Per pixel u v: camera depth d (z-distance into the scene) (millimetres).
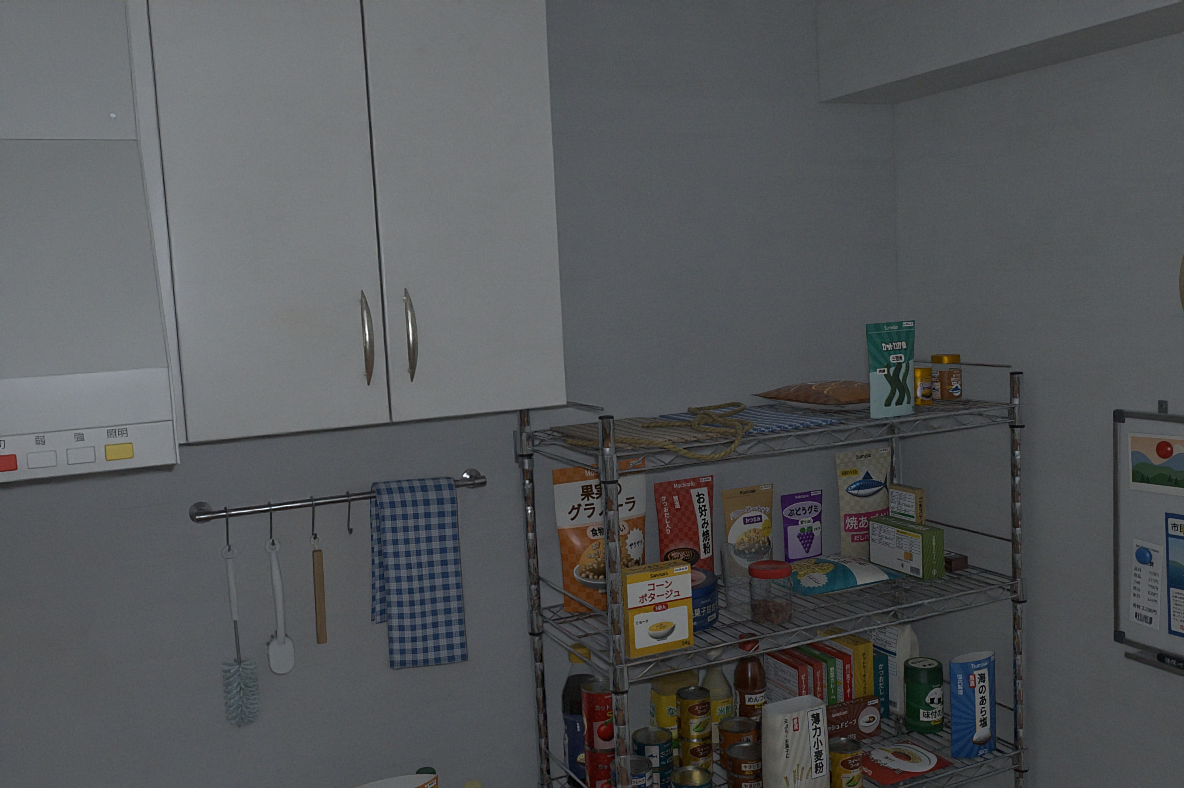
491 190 1633
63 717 1775
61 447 1248
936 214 2310
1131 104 1870
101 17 1394
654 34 2140
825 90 2289
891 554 2229
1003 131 2127
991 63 1964
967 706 2119
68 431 1250
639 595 1783
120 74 1408
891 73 2105
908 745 2166
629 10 2113
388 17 1550
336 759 1973
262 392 1513
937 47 1991
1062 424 2062
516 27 1631
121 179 1386
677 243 2194
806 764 1953
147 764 1836
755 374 2295
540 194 1667
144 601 1815
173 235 1450
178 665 1845
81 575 1772
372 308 1570
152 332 1304
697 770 2028
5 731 1741
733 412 2090
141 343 1293
